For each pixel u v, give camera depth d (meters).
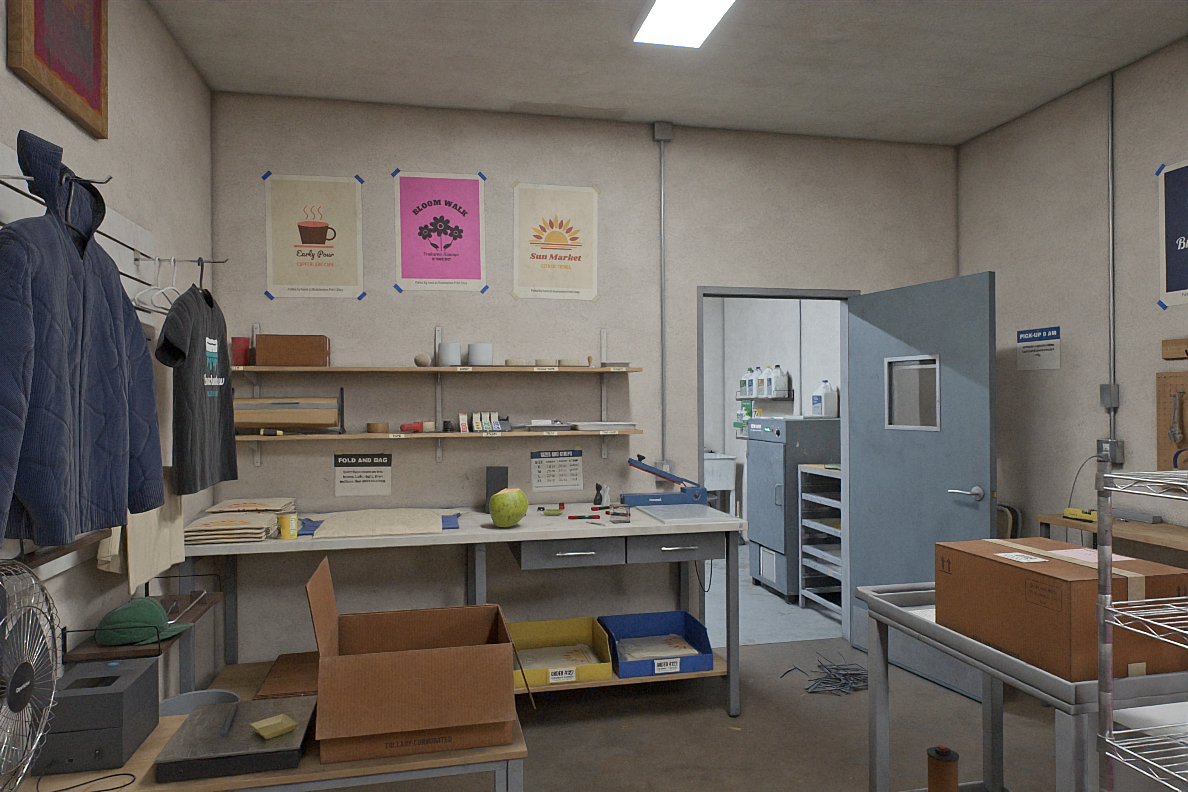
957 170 4.498
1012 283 4.081
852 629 4.312
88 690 1.753
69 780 1.685
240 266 3.644
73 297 1.651
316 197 3.717
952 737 3.170
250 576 3.651
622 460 4.052
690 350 4.136
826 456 5.268
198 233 3.400
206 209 3.526
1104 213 3.523
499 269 3.912
